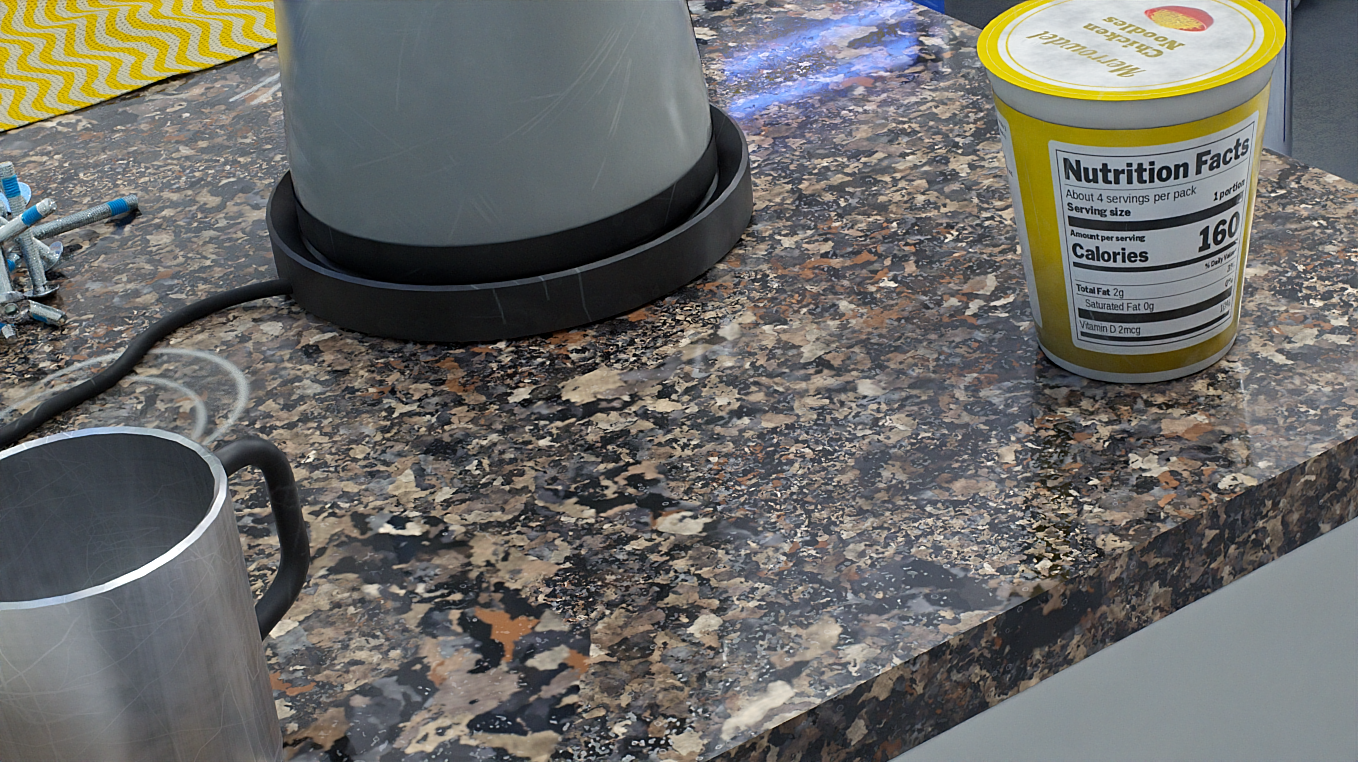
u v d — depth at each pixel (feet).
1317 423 2.431
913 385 2.584
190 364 2.809
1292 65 8.514
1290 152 8.671
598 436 2.567
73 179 3.307
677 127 2.819
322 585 2.382
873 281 2.795
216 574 1.973
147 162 3.328
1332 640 2.511
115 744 1.956
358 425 2.644
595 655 2.232
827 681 2.159
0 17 3.868
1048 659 2.277
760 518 2.397
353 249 2.815
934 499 2.391
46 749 1.955
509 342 2.767
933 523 2.355
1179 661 2.385
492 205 2.725
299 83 2.781
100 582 2.173
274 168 3.262
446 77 2.667
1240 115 2.376
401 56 2.667
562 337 2.763
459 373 2.718
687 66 2.841
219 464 2.033
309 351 2.803
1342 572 2.476
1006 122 2.450
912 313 2.719
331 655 2.279
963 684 2.225
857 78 3.301
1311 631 2.485
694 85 2.861
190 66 3.603
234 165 3.286
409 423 2.635
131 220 3.170
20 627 1.890
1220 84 2.327
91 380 2.761
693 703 2.153
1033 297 2.567
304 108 2.788
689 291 2.825
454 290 2.736
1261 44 2.397
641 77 2.754
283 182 3.042
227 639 2.000
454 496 2.496
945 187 2.983
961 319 2.695
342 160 2.764
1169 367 2.517
